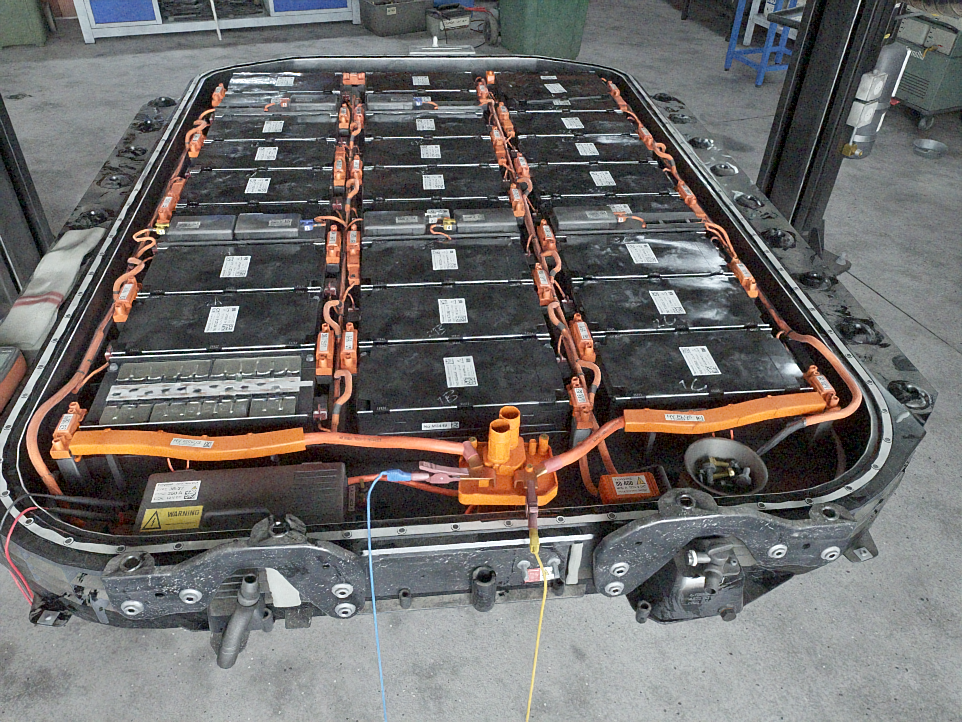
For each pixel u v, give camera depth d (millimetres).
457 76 2456
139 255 1584
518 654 1831
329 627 1871
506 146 2067
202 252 1557
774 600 1972
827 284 1577
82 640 1824
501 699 1742
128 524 1117
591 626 1896
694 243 1650
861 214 3699
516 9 5184
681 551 1048
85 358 1333
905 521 2193
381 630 1869
